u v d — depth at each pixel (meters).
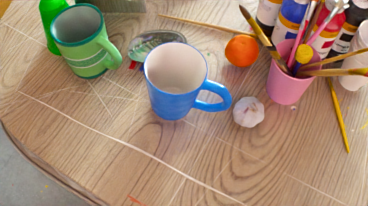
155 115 0.553
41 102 0.565
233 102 0.563
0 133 1.357
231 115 0.551
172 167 0.507
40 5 0.541
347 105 0.557
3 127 0.585
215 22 0.651
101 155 0.519
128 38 0.634
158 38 0.623
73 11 0.538
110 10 0.659
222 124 0.543
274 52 0.383
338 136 0.528
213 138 0.531
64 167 0.509
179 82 0.556
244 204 0.478
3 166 1.283
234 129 0.539
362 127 0.535
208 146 0.525
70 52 0.508
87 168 0.509
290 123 0.542
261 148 0.522
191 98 0.471
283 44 0.516
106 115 0.554
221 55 0.611
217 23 0.649
